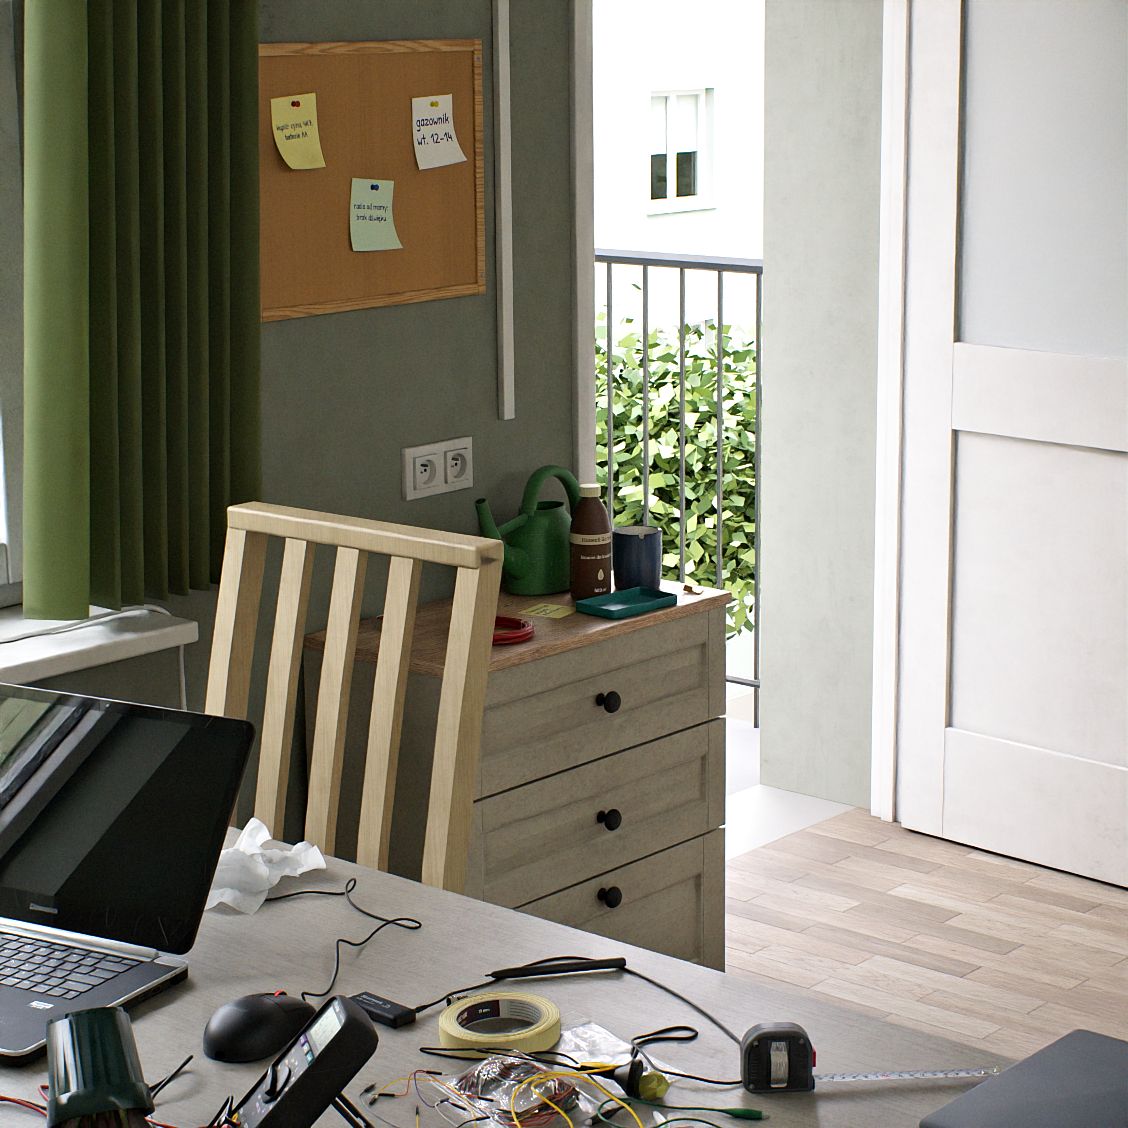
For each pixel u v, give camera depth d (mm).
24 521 3456
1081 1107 2040
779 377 5404
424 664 3726
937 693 5171
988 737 5103
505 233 4129
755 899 4897
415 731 3767
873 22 5105
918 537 5144
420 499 4084
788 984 4470
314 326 3860
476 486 4179
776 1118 2163
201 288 3546
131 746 2598
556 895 3931
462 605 3089
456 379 4110
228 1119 2061
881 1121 2156
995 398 4958
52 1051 2112
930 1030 4264
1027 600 4995
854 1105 2187
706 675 4150
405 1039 2337
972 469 5040
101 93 3368
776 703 5554
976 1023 4291
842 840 5237
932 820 5232
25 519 3456
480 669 3101
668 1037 2330
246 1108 2094
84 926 2542
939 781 5203
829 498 5370
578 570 4086
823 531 5394
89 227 3426
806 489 5406
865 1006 4368
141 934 2510
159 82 3417
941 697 5166
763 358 5423
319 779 3225
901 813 5344
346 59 3826
